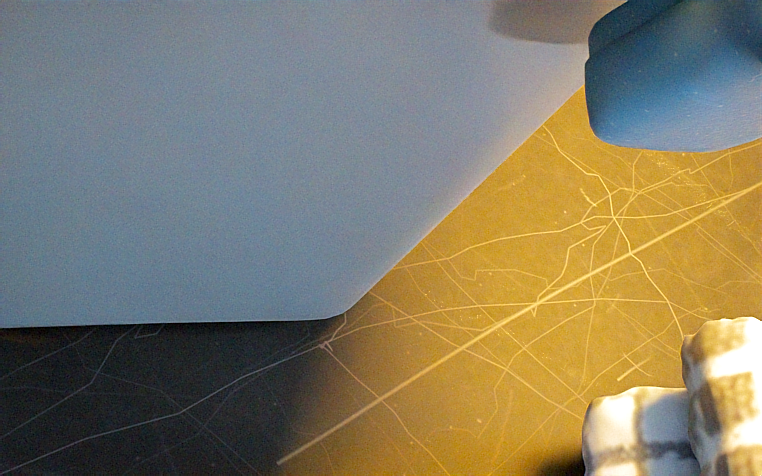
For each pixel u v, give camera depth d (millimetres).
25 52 111
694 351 171
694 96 90
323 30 115
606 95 97
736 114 94
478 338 220
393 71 125
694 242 256
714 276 253
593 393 224
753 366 162
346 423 201
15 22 106
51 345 188
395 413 205
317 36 116
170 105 126
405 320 216
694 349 171
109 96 122
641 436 185
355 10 112
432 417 208
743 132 99
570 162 254
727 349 165
